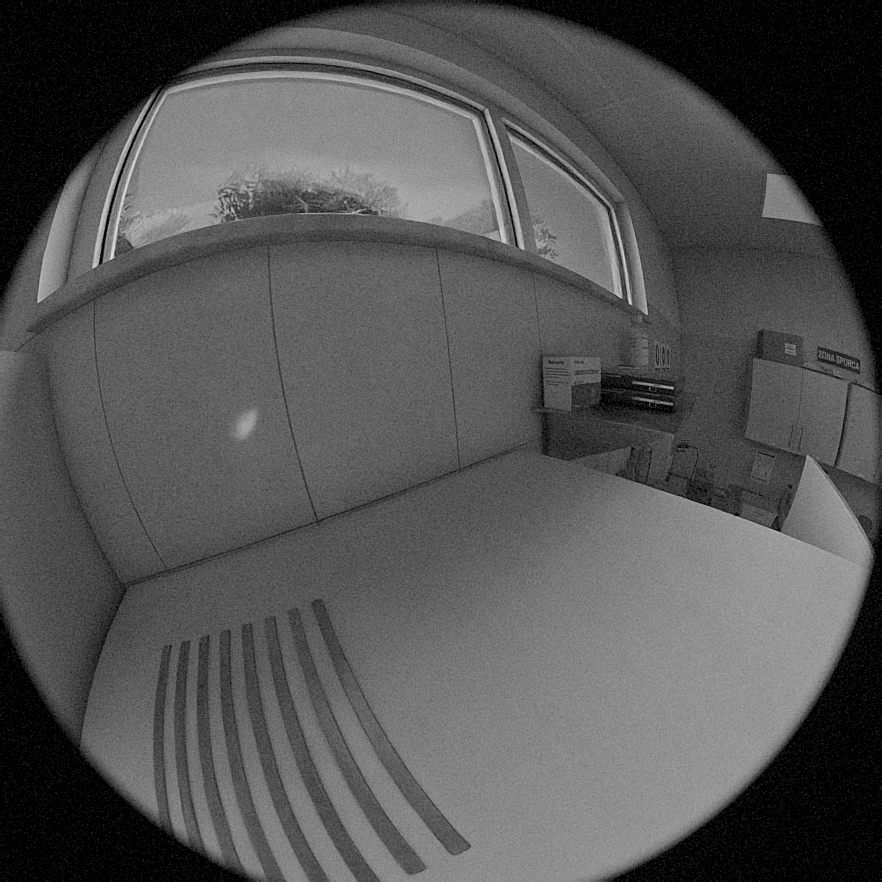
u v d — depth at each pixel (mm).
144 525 166
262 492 239
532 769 55
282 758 60
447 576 187
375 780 57
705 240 841
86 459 115
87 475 117
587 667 98
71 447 100
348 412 272
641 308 790
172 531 187
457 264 293
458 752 70
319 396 251
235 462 218
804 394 504
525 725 78
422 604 164
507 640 128
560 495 271
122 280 96
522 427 429
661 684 69
